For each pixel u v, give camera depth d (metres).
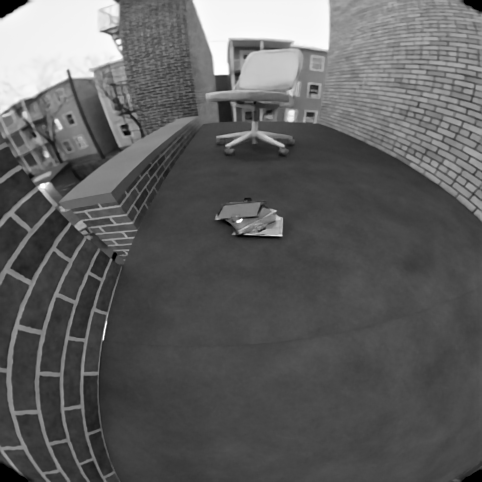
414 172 1.205
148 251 0.622
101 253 0.471
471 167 0.710
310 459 0.144
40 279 0.254
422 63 0.512
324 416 0.247
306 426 0.231
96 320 0.388
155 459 0.131
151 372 0.338
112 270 0.512
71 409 0.157
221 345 0.398
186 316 0.454
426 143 1.016
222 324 0.439
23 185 0.214
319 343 0.395
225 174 1.042
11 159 0.170
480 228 0.692
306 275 0.542
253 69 0.960
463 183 0.820
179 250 0.623
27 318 0.196
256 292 0.507
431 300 0.439
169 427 0.226
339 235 0.662
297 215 0.749
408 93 0.891
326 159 1.249
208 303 0.483
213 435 0.218
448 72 0.390
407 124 1.112
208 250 0.622
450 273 0.503
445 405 0.169
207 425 0.241
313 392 0.301
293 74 0.858
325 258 0.587
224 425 0.243
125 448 0.143
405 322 0.405
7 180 0.175
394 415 0.206
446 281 0.481
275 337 0.411
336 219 0.730
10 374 0.096
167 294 0.502
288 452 0.172
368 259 0.576
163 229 0.703
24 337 0.171
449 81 0.451
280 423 0.244
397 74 0.838
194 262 0.586
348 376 0.321
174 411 0.264
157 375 0.333
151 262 0.586
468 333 0.325
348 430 0.203
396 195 0.892
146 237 0.673
